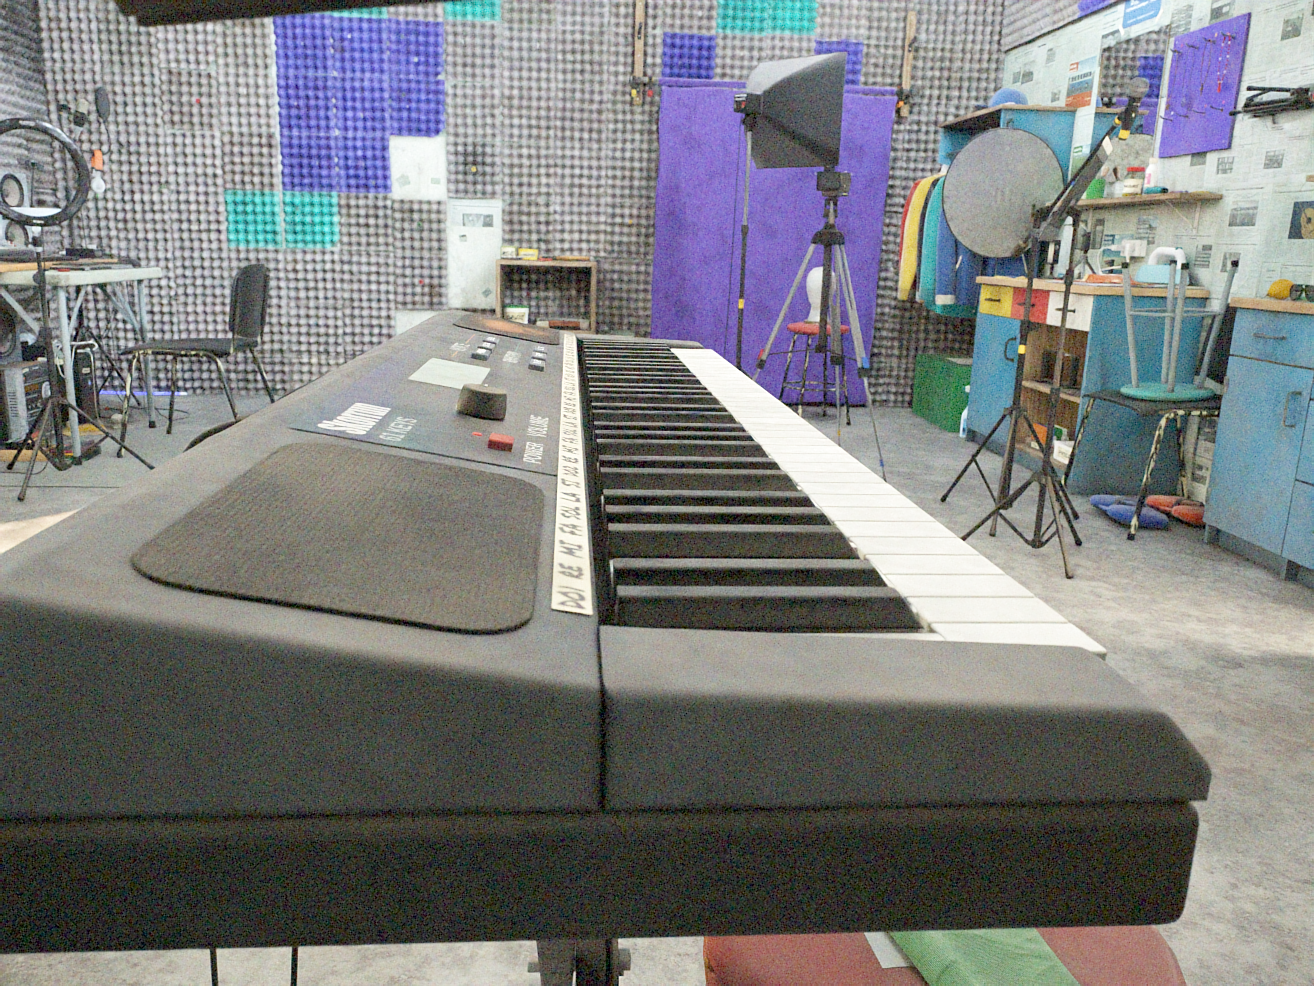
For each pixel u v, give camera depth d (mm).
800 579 329
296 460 370
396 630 244
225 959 1320
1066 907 258
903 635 301
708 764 241
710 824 246
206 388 5843
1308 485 2912
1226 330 3662
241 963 1314
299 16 5433
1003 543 3331
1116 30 4568
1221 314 3462
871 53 5690
